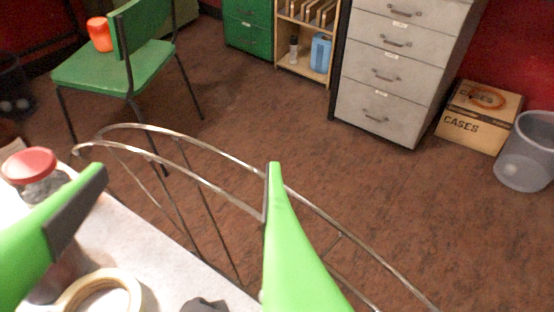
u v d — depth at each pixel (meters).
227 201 1.708
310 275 0.079
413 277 1.470
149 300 0.520
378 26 1.586
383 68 1.689
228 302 0.518
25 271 0.093
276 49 2.338
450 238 1.590
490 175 1.831
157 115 2.117
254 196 1.728
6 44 2.154
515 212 1.686
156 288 0.531
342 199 1.721
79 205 0.114
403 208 1.691
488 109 1.830
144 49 1.719
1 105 2.089
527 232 1.617
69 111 2.133
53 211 0.104
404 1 1.466
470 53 1.957
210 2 2.833
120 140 1.977
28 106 2.152
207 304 0.496
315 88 2.306
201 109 2.158
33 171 0.549
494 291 1.439
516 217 1.668
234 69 2.441
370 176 1.818
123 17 1.308
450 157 1.910
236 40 2.481
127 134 2.009
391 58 1.638
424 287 1.443
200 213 1.663
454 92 1.922
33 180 0.547
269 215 0.101
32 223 0.098
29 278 0.094
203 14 2.948
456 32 1.423
